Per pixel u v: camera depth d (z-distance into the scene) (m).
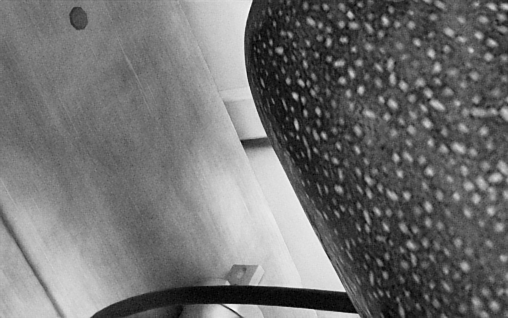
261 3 0.092
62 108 0.252
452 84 0.074
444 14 0.077
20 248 0.238
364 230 0.082
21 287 0.233
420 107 0.076
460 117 0.073
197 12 0.319
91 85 0.263
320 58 0.084
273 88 0.090
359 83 0.080
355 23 0.081
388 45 0.079
